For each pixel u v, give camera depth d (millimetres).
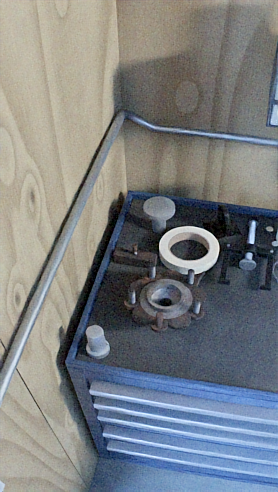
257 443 1011
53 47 640
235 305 992
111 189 1109
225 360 918
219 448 1135
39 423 891
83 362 905
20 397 771
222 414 900
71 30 687
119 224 1111
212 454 1133
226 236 1103
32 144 645
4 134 561
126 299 943
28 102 605
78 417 1196
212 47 900
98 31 804
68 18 666
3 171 579
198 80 967
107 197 1088
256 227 1118
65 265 884
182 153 1132
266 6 808
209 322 969
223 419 970
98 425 1193
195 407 908
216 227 1116
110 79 933
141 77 988
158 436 1159
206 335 952
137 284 964
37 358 822
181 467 1397
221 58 915
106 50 870
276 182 1142
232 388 866
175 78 974
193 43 901
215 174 1163
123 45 935
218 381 892
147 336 954
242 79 943
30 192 671
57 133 724
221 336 950
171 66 953
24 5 531
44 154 692
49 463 1003
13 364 661
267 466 1225
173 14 860
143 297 945
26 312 713
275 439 1014
